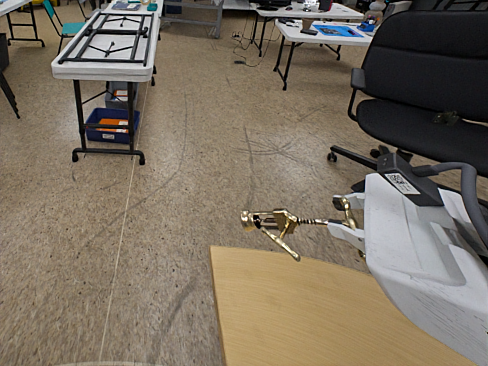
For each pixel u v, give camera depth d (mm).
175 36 4381
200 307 1270
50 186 1798
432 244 400
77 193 1754
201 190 1791
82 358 1173
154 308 1262
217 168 1958
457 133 1609
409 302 368
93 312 1255
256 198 1748
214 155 2069
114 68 1602
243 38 4350
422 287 359
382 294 704
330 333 635
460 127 1659
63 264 1400
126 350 1178
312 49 3990
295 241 1528
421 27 1731
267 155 2083
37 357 1190
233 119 2468
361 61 3649
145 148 2118
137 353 1173
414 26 1741
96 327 1223
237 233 1547
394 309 690
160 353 1173
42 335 1223
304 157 2075
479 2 4443
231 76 3198
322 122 2461
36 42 4034
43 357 1187
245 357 590
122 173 1901
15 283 1354
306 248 1503
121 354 1172
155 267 1388
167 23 4777
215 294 652
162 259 1420
